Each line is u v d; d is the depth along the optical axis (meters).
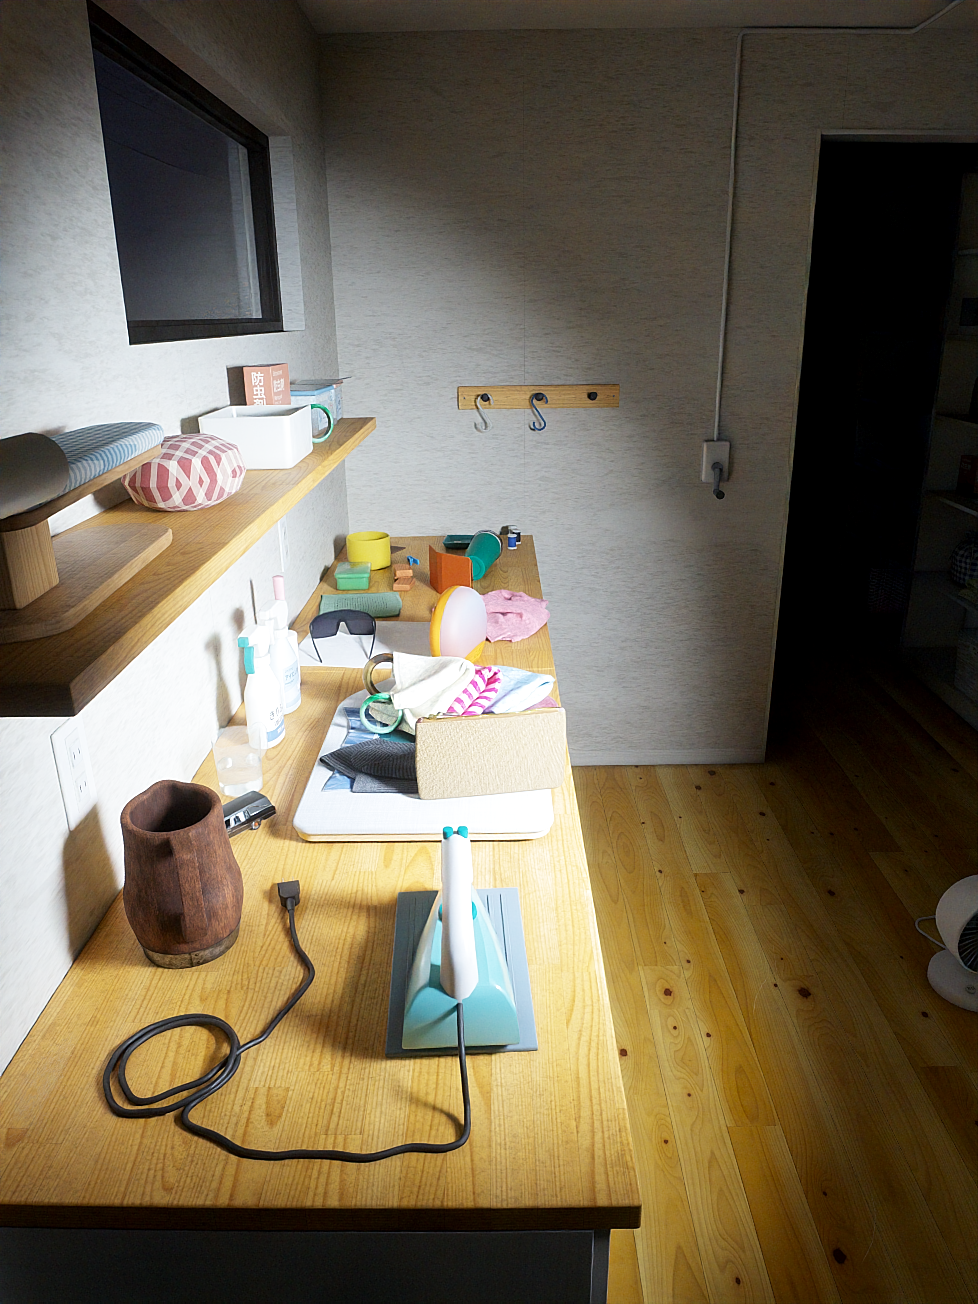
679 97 2.570
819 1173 1.706
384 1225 0.744
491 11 2.359
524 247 2.709
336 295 2.757
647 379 2.839
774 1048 2.007
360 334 2.796
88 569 0.804
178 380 1.400
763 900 2.518
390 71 2.551
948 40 2.513
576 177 2.643
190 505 1.086
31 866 0.941
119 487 1.177
